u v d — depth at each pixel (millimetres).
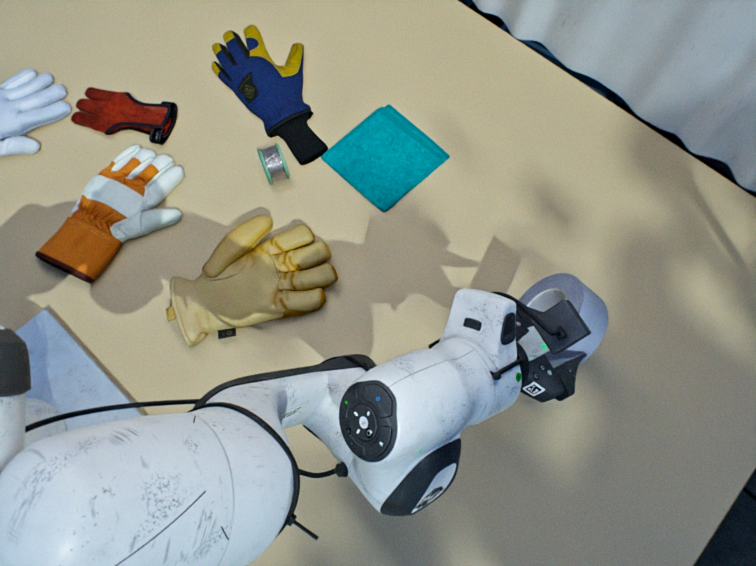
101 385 879
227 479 353
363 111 1096
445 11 1193
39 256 941
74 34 1165
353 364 614
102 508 296
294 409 544
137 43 1157
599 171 1048
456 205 1020
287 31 1170
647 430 874
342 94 1111
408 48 1155
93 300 949
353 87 1117
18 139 1034
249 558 379
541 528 821
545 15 1104
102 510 296
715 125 992
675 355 918
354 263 976
